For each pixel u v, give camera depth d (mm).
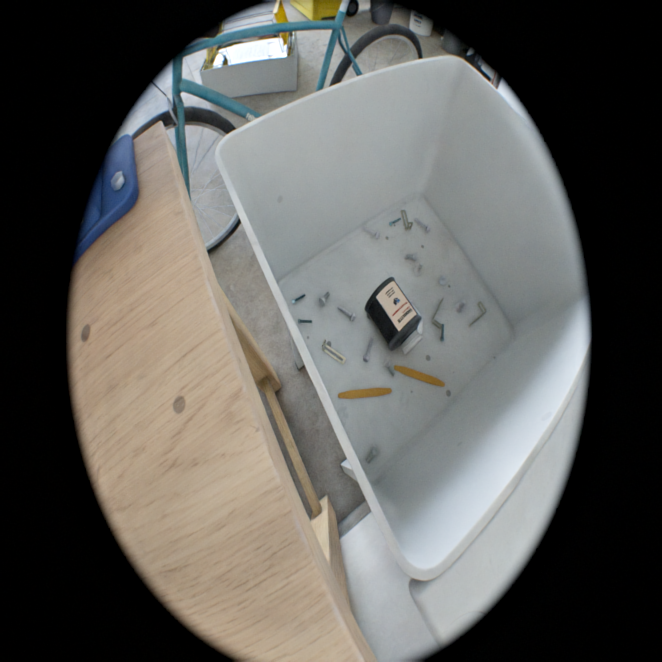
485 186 503
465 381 539
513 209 464
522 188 428
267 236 486
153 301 199
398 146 522
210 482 160
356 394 524
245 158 352
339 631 135
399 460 479
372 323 576
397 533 245
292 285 602
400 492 352
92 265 210
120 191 220
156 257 212
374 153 498
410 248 639
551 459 201
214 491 159
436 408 521
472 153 498
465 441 336
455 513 221
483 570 177
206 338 190
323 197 503
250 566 146
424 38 2116
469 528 189
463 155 521
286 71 1597
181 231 220
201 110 730
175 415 172
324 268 617
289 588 143
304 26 694
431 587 175
